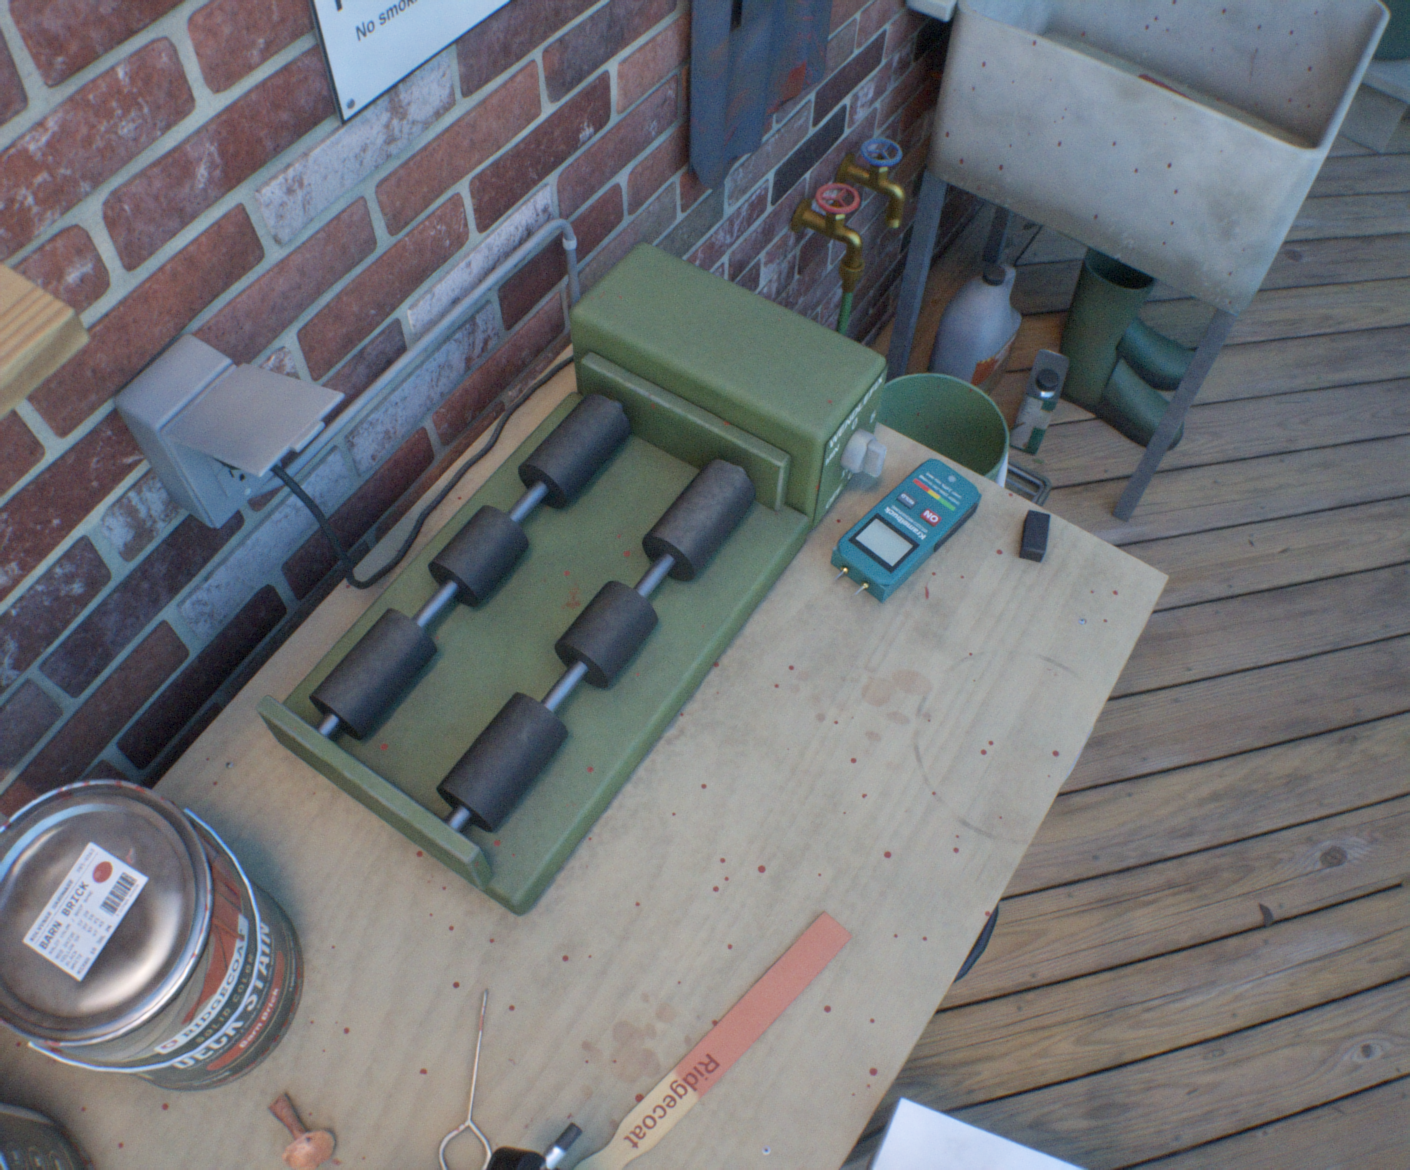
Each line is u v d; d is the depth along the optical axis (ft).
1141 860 5.812
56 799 2.267
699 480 3.034
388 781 2.778
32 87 1.891
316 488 3.275
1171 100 4.697
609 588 2.863
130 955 2.103
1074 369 7.120
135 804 2.245
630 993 2.685
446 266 3.303
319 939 2.733
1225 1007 5.409
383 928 2.753
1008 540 3.355
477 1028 2.635
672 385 3.114
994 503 3.422
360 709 2.705
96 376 2.362
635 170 3.916
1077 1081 5.239
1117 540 6.837
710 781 2.966
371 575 3.270
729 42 3.724
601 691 2.912
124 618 2.820
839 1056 2.612
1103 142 5.060
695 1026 2.647
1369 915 5.635
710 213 4.588
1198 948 5.567
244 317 2.679
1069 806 5.969
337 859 2.840
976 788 2.961
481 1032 2.620
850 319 6.975
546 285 3.810
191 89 2.207
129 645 2.906
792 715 3.064
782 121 4.746
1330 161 8.835
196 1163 2.445
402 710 2.876
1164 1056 5.292
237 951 2.278
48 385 2.257
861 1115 2.542
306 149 2.583
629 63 3.522
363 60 2.540
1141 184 5.106
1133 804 5.975
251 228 2.550
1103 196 5.280
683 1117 2.538
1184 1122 5.125
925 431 6.704
